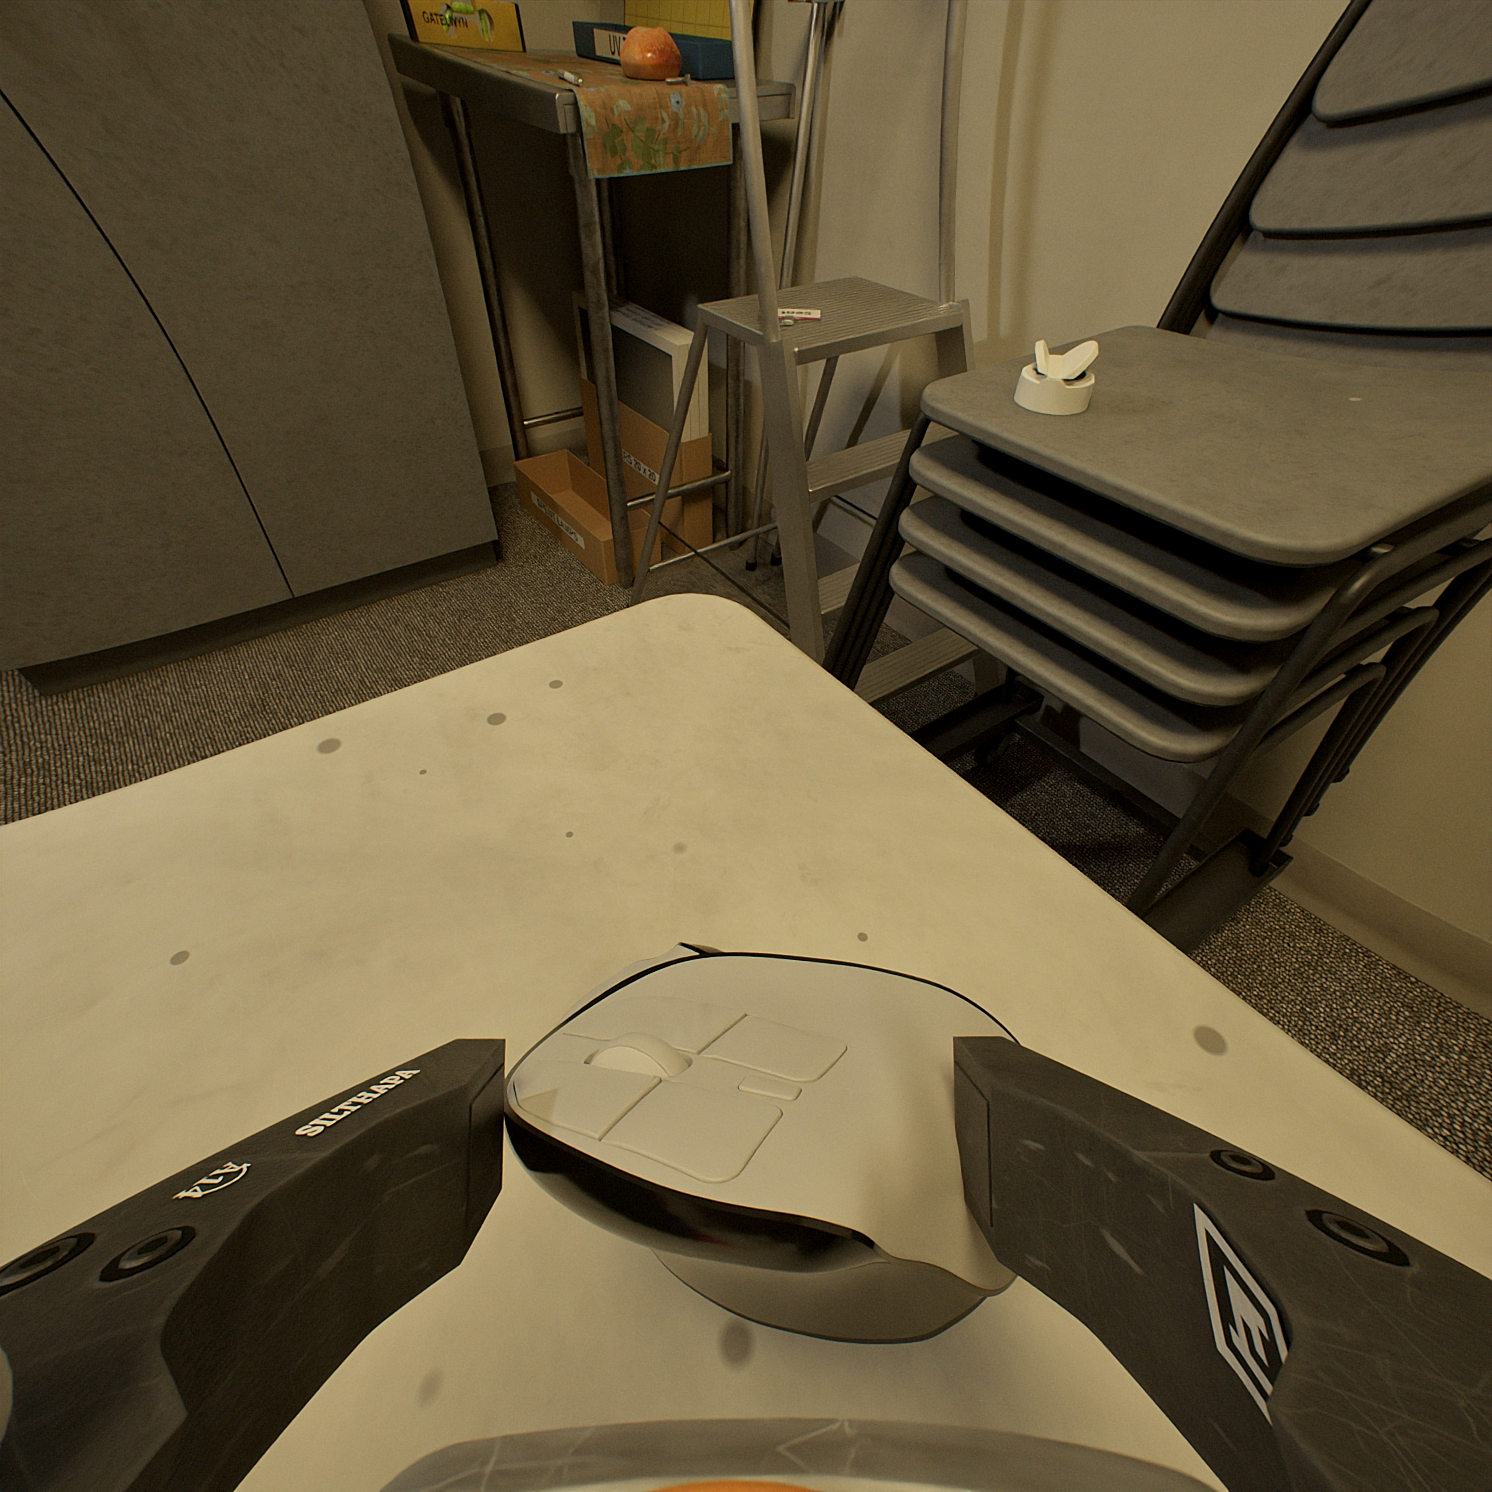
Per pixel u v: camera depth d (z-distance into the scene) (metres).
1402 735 1.029
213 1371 0.084
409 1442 0.209
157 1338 0.071
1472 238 0.779
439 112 1.724
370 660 1.636
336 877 0.332
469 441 1.661
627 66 1.343
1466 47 0.763
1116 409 0.720
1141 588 0.633
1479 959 1.082
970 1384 0.215
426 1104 0.111
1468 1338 0.075
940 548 0.798
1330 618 0.573
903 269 1.371
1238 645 0.673
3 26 1.139
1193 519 0.578
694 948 0.232
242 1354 0.087
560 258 2.011
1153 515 0.602
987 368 0.800
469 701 0.417
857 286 1.277
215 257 1.282
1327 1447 0.062
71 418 1.299
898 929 0.316
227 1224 0.083
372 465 1.576
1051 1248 0.108
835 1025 0.155
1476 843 1.027
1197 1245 0.087
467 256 1.888
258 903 0.323
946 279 1.188
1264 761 1.178
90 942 0.311
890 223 1.358
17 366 1.250
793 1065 0.137
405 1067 0.123
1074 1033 0.285
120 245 1.234
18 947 0.310
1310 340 0.860
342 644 1.675
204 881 0.331
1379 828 1.093
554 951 0.307
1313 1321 0.072
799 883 0.332
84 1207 0.249
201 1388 0.082
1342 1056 1.046
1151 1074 0.275
